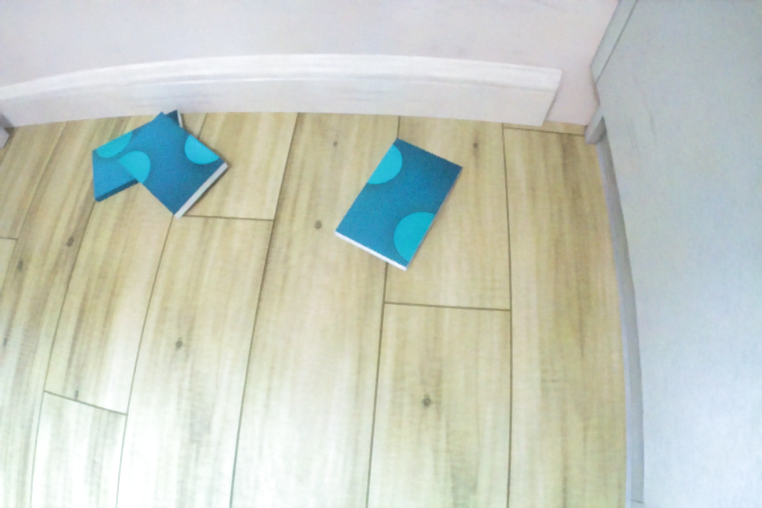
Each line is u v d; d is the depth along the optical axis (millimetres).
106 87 700
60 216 690
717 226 316
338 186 700
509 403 562
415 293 627
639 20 443
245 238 665
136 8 549
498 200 687
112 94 716
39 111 750
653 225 429
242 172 715
